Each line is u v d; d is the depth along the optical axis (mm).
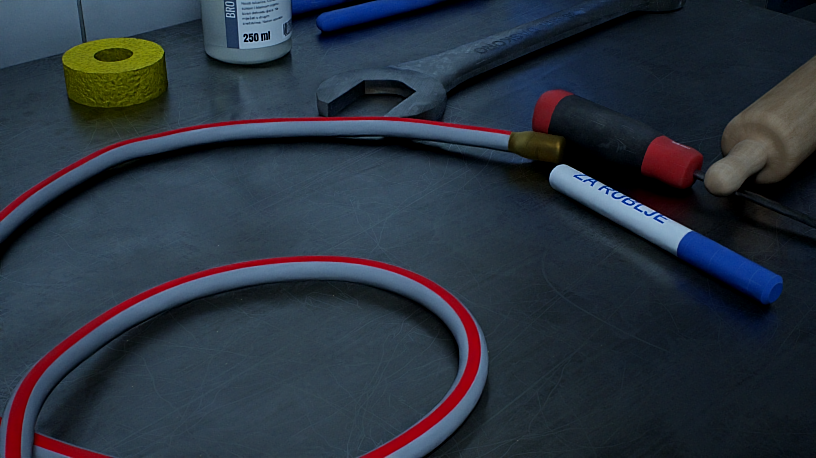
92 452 371
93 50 675
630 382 429
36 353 439
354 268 479
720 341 454
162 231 526
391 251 513
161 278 489
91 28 740
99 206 547
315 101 666
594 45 760
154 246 514
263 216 540
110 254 507
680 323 465
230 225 532
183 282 464
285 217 540
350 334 454
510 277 495
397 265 502
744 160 542
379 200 557
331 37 765
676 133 634
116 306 444
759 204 546
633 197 564
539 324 463
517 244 521
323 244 518
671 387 427
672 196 566
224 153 601
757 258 513
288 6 715
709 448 396
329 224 534
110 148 577
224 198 556
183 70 707
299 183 572
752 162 546
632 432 403
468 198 560
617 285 490
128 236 521
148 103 660
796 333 460
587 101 600
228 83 689
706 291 487
